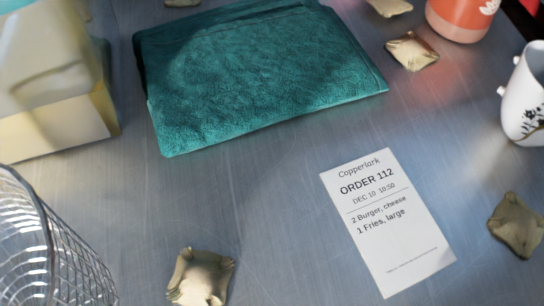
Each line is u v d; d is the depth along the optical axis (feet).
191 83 1.298
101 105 1.115
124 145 1.242
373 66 1.332
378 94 1.329
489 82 1.360
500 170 1.166
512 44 1.476
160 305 0.983
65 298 0.976
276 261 1.043
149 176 1.182
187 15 1.565
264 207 1.124
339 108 1.300
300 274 1.023
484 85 1.352
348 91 1.272
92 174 1.189
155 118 1.214
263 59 1.347
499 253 1.025
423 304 0.967
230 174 1.181
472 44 1.466
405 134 1.243
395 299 0.978
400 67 1.395
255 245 1.067
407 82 1.357
